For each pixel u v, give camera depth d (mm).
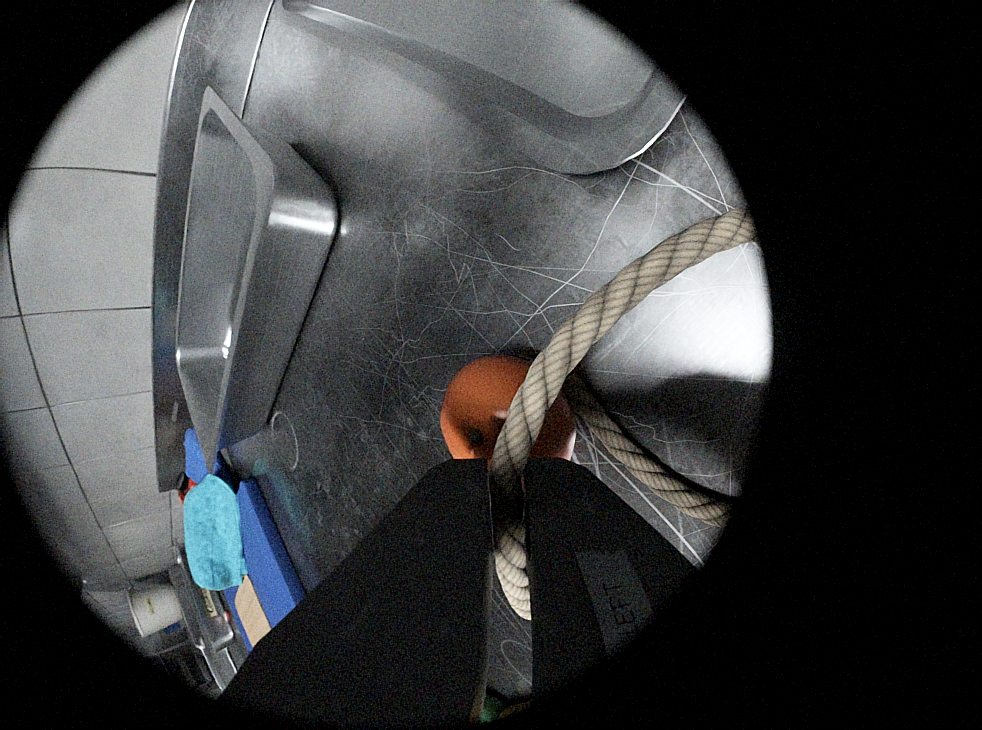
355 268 225
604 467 121
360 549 66
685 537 99
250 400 310
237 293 389
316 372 279
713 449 93
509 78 128
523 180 134
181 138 335
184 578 906
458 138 155
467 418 124
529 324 139
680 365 100
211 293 376
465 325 164
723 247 64
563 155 103
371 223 208
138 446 696
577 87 109
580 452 128
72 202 333
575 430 116
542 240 131
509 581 86
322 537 304
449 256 167
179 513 1040
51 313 404
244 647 702
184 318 383
